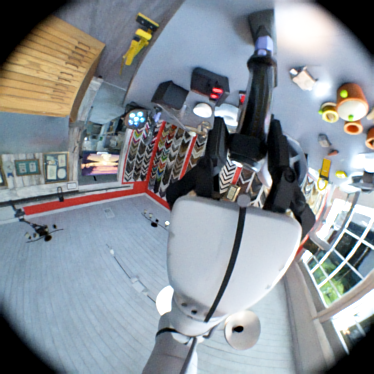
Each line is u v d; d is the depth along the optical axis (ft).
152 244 5.106
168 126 7.802
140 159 8.007
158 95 1.030
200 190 0.239
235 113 1.243
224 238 0.174
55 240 1.385
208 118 2.153
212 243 0.182
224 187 6.321
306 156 1.065
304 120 0.500
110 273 2.369
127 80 2.595
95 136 15.866
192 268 0.192
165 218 7.959
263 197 5.153
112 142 14.458
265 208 0.208
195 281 0.182
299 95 0.273
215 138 0.222
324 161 0.652
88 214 4.415
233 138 0.254
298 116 0.534
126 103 1.766
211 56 0.354
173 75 0.769
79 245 2.387
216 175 0.297
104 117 10.063
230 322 0.761
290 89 0.295
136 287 2.366
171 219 0.245
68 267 1.134
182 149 7.415
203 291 0.167
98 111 6.922
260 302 2.173
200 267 0.183
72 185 3.368
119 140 13.175
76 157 3.138
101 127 16.097
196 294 0.174
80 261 1.814
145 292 2.048
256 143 0.216
